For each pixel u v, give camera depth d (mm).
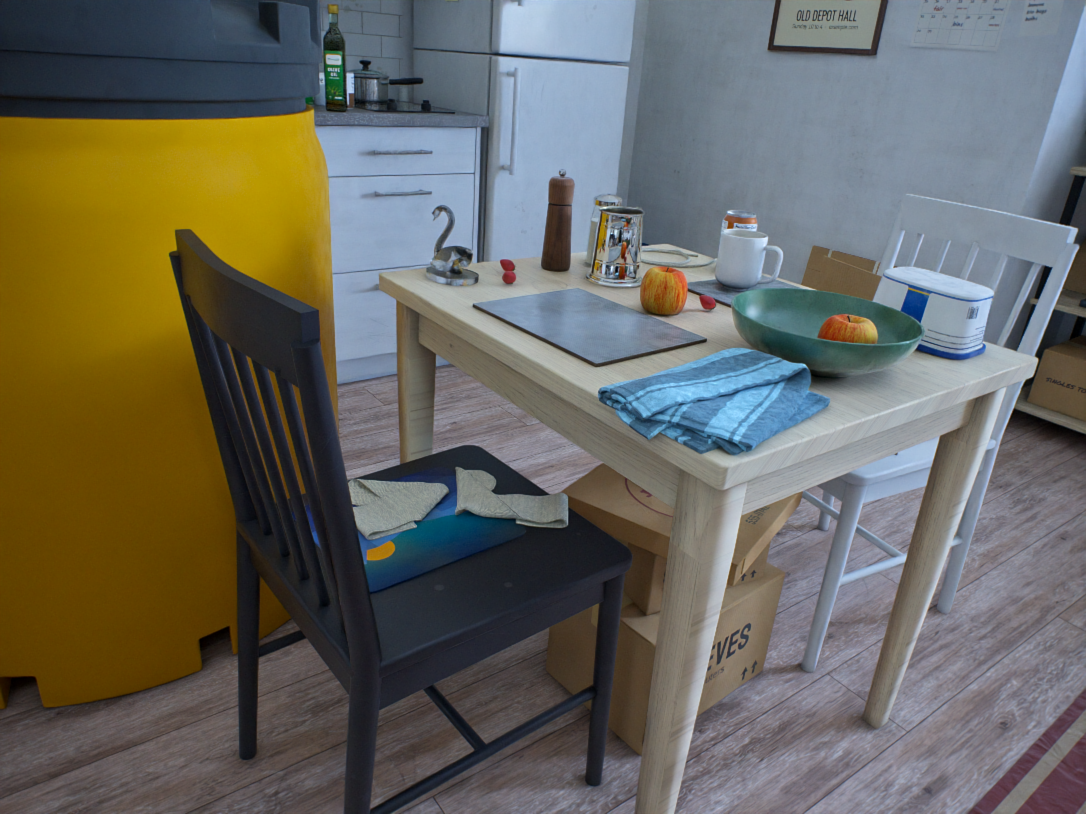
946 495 1252
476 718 1414
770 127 3190
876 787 1336
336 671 960
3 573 1248
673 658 940
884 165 2832
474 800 1258
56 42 1004
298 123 1389
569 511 1221
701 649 937
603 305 1245
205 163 1192
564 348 1049
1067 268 1471
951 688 1569
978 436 1200
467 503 1179
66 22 1002
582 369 996
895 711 1501
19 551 1238
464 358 1244
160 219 1152
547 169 2822
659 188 3754
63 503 1228
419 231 2654
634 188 3891
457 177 2664
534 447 2413
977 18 2493
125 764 1275
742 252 1345
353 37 2867
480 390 2793
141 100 1095
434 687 1196
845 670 1596
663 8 3526
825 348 950
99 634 1338
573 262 1522
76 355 1152
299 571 1012
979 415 1184
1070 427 2633
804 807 1289
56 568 1266
